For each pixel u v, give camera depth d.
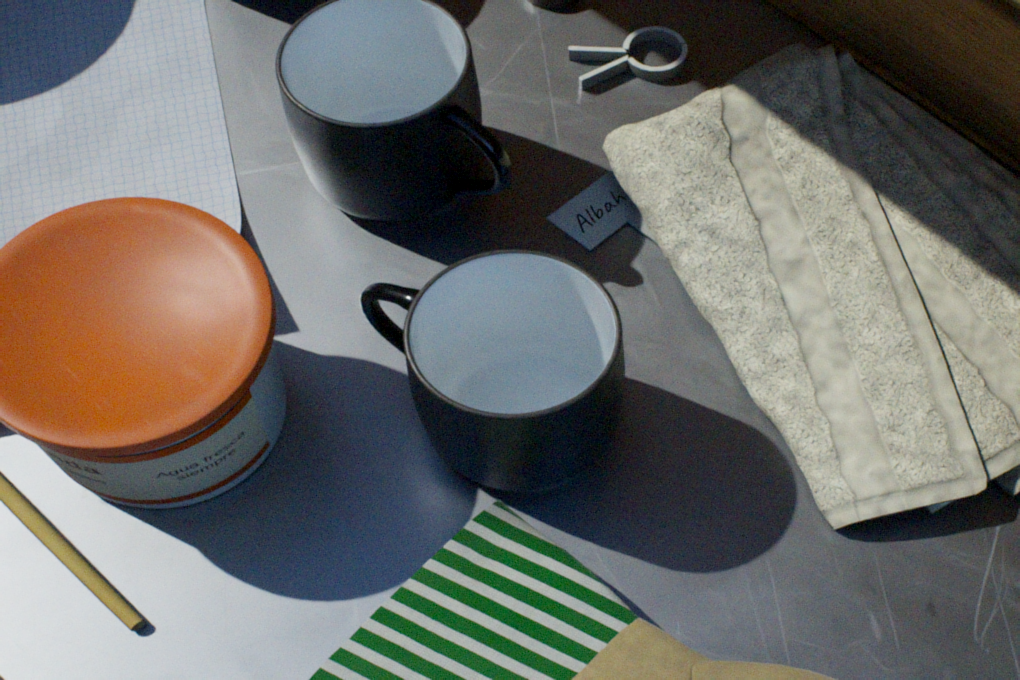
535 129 0.876
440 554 0.738
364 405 0.808
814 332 0.789
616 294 0.830
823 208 0.810
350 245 0.849
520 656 0.717
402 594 0.729
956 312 0.786
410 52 0.837
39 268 0.735
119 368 0.711
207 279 0.728
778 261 0.799
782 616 0.752
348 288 0.838
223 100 0.893
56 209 0.866
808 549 0.765
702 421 0.797
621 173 0.833
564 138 0.872
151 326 0.719
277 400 0.780
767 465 0.785
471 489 0.786
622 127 0.838
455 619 0.724
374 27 0.820
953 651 0.740
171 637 0.759
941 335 0.780
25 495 0.794
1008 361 0.773
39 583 0.774
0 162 0.882
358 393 0.811
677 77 0.887
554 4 0.907
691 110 0.830
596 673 0.711
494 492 0.785
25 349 0.717
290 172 0.870
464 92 0.776
